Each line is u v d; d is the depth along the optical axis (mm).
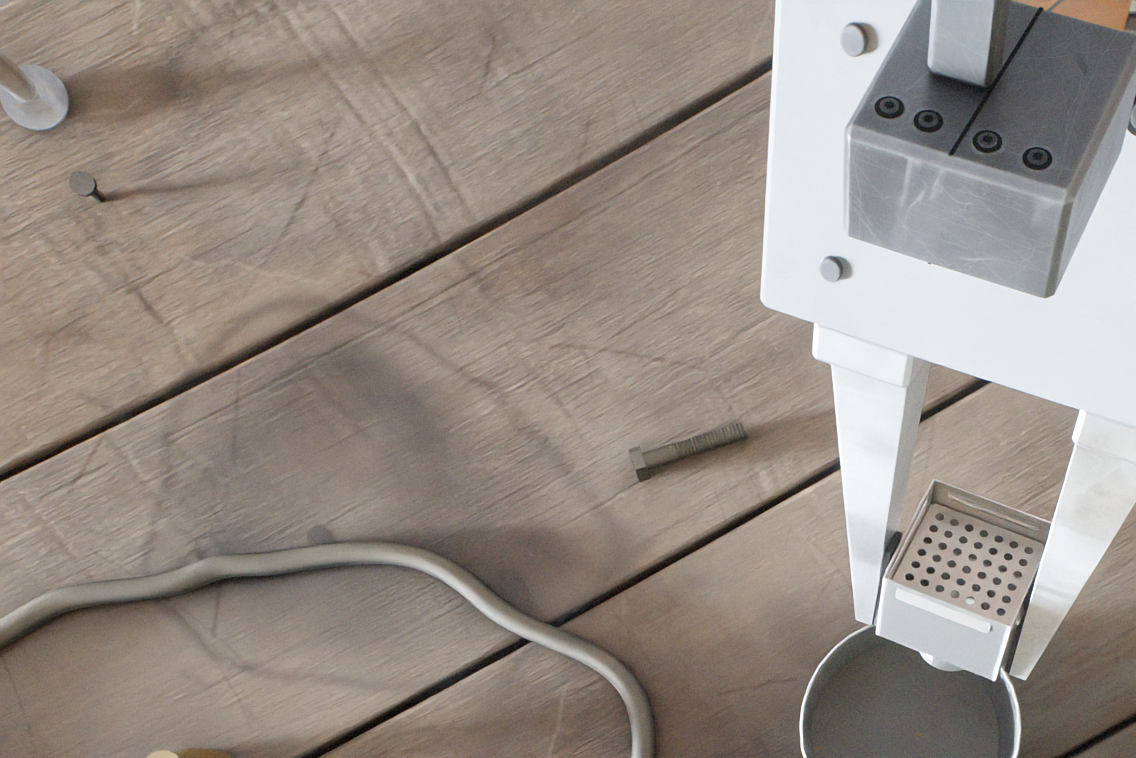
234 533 580
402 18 587
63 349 583
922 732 573
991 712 573
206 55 587
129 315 584
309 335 583
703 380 581
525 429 581
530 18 587
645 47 586
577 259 583
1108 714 575
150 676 579
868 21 295
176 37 587
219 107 586
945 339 338
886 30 294
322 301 583
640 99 585
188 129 586
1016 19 247
